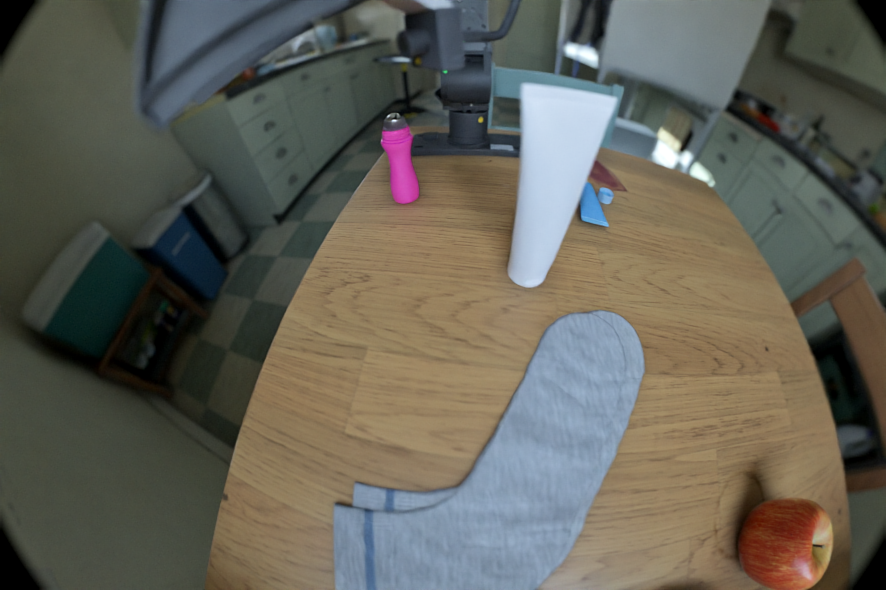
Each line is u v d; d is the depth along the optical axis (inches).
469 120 12.59
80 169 15.90
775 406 4.82
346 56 59.67
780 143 20.08
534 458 5.53
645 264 9.19
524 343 7.59
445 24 3.38
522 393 6.62
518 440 5.85
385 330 8.01
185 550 5.78
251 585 3.19
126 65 16.29
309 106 53.31
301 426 6.24
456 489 5.28
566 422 5.99
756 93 30.90
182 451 17.90
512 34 87.97
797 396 4.67
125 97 19.36
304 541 4.30
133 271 25.14
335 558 4.03
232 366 36.63
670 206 11.78
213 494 13.52
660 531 3.82
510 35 88.46
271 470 5.38
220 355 37.77
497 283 8.87
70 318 14.00
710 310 7.68
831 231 13.52
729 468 4.24
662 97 55.97
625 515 4.35
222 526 4.09
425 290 8.82
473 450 5.92
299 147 54.59
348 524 4.61
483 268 9.26
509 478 5.29
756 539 2.15
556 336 7.50
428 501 5.11
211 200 41.21
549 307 8.25
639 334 7.44
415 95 118.19
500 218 10.79
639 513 4.29
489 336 7.78
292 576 3.62
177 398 31.97
